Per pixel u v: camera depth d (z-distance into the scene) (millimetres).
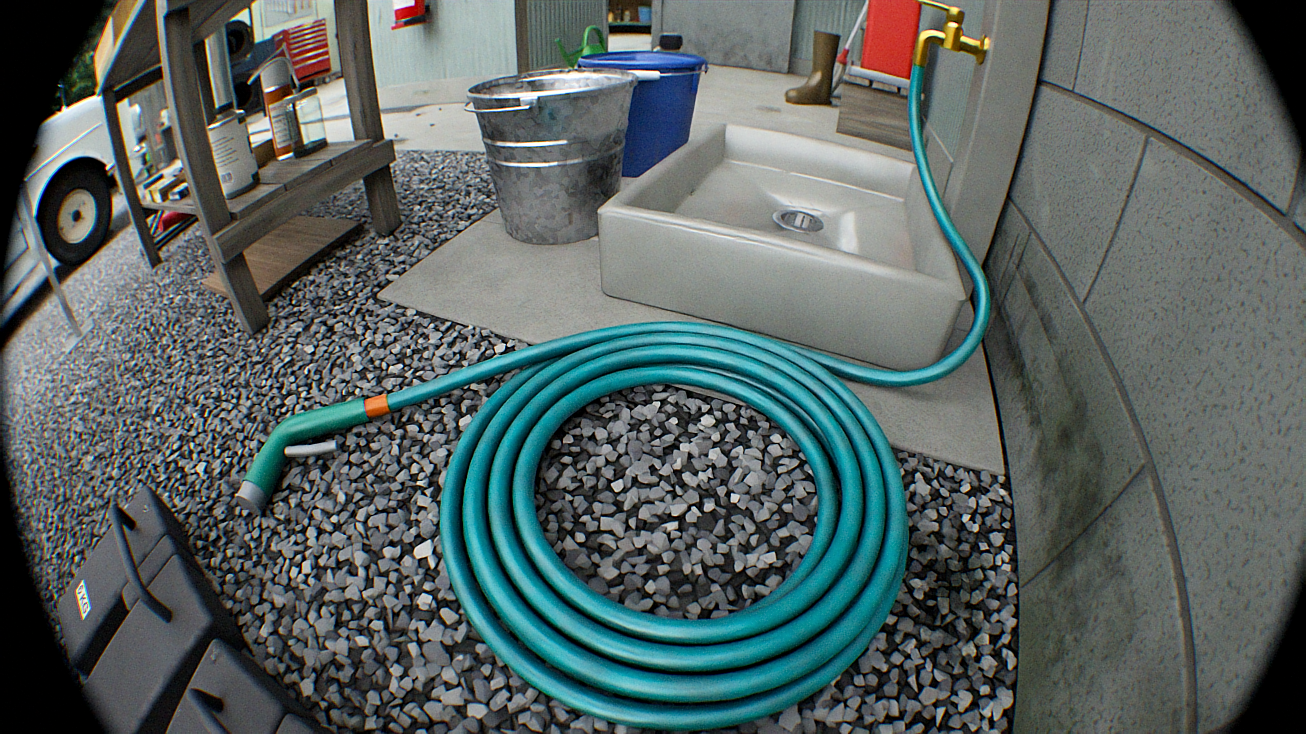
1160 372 214
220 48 2222
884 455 423
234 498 374
